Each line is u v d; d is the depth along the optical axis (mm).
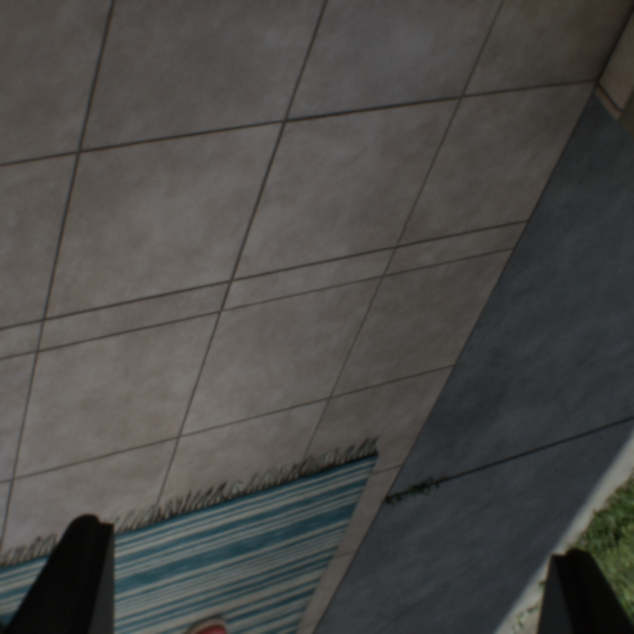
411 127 2026
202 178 1884
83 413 2152
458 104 2044
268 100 1832
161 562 2626
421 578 3368
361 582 3199
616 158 2371
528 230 2403
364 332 2383
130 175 1808
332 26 1787
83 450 2229
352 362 2438
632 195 2493
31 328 1937
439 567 3372
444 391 2691
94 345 2038
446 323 2499
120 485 2363
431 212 2215
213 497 2549
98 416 2179
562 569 96
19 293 1869
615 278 2700
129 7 1593
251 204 1977
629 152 2378
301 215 2054
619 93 2125
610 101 2146
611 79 2134
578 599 93
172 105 1751
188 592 2778
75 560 92
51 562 91
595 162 2347
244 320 2183
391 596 3360
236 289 2110
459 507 3154
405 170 2098
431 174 2138
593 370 2966
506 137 2163
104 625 95
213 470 2480
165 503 2484
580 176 2356
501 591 3740
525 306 2600
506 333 2641
